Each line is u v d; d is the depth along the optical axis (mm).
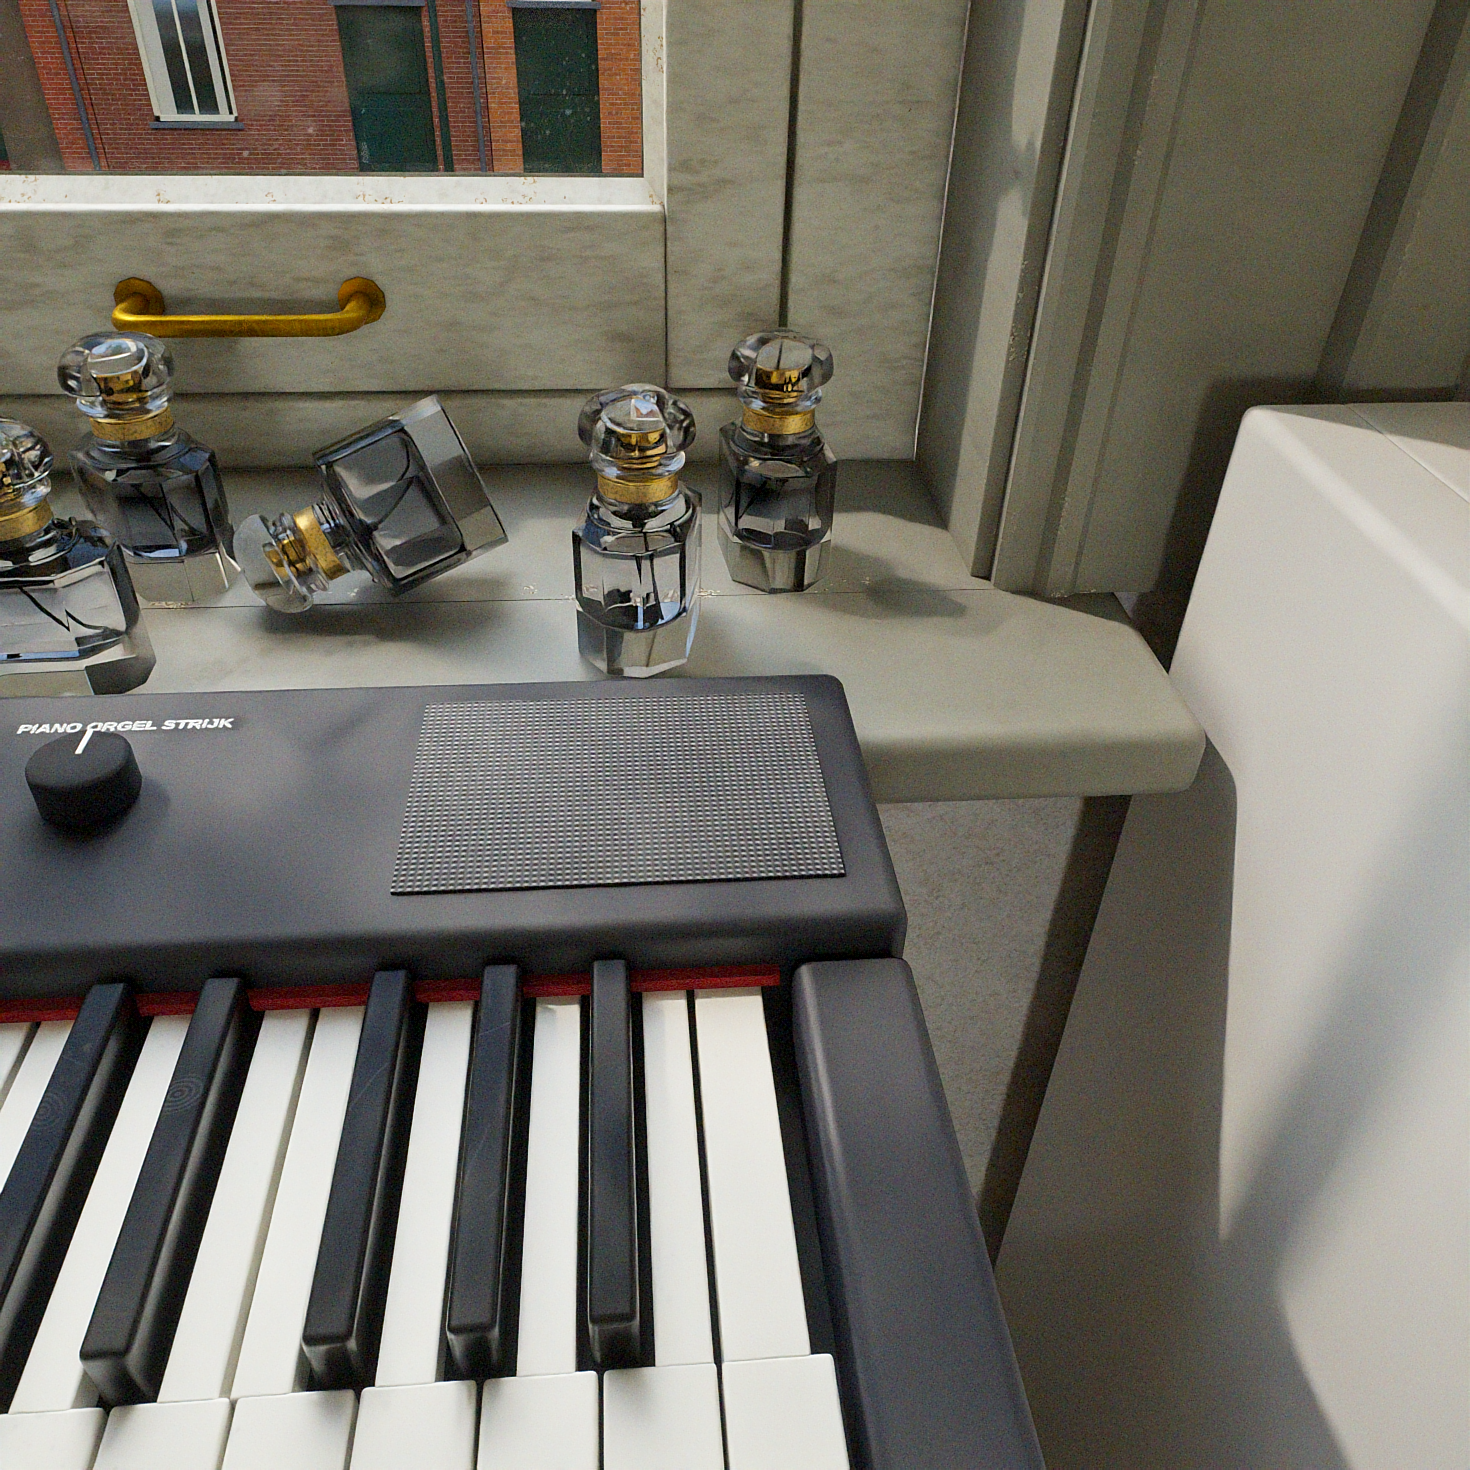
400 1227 264
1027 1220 724
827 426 619
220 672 467
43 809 335
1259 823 441
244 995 304
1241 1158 463
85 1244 259
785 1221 267
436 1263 257
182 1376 238
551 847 333
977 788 455
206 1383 237
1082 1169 630
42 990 305
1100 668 482
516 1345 268
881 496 600
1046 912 675
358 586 520
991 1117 787
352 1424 234
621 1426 232
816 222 558
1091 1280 623
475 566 535
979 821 629
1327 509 392
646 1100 292
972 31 508
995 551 527
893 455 631
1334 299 459
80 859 327
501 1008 297
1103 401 473
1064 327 460
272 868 326
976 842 638
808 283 575
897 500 596
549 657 480
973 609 516
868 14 509
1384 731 367
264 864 327
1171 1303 529
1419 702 350
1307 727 408
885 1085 286
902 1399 230
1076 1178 639
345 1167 262
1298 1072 421
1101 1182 605
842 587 528
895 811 620
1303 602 408
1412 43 408
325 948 306
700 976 317
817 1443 231
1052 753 449
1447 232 430
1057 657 488
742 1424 233
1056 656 489
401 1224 264
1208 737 478
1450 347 457
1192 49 402
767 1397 237
